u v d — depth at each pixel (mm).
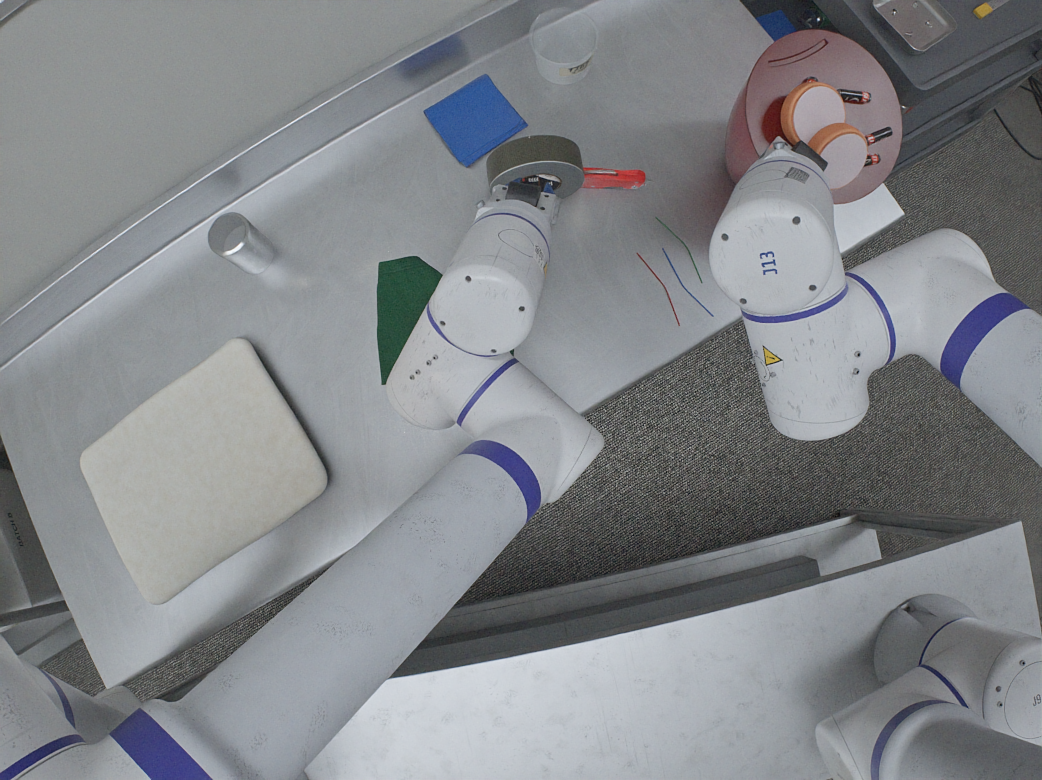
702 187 1033
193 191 974
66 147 772
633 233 1026
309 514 983
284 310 1030
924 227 1810
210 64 807
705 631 987
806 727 957
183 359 1025
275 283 1037
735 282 509
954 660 764
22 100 662
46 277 971
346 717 442
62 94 695
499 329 611
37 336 1036
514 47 1082
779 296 500
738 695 970
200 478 957
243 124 953
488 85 1052
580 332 1007
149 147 874
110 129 797
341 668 438
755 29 1073
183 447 964
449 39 991
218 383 976
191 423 969
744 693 970
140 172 907
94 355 1034
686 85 1060
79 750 339
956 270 539
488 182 959
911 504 1700
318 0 813
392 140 1065
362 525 977
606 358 999
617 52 1074
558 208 834
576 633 1450
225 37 780
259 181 1053
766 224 474
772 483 1725
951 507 1694
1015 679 690
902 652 908
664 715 970
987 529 1012
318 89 980
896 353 568
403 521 542
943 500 1698
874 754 678
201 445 964
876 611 979
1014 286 1775
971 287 521
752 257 492
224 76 842
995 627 789
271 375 1016
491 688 986
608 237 1026
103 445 970
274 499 948
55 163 783
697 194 1032
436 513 551
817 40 794
